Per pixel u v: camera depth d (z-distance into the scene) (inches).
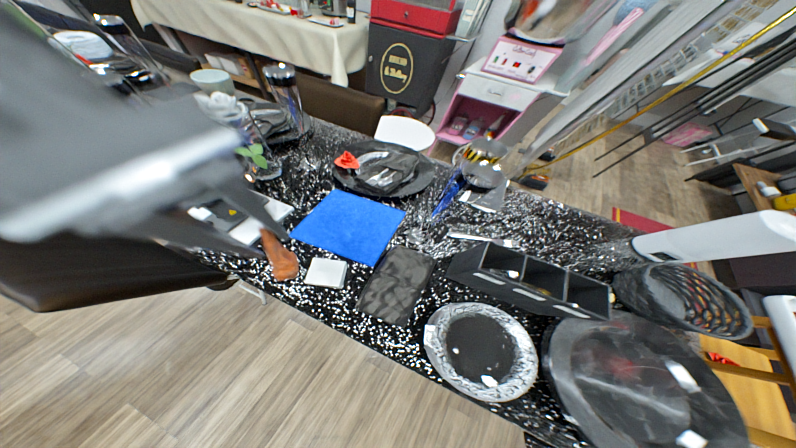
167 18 55.20
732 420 10.27
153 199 2.73
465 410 32.47
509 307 13.59
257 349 34.54
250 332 35.81
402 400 32.48
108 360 32.09
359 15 48.41
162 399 30.17
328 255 14.56
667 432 10.22
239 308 37.76
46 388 29.76
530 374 10.25
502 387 9.98
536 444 15.64
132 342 33.60
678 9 31.38
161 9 53.52
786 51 38.69
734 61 41.97
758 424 16.88
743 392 18.09
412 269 13.41
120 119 2.39
